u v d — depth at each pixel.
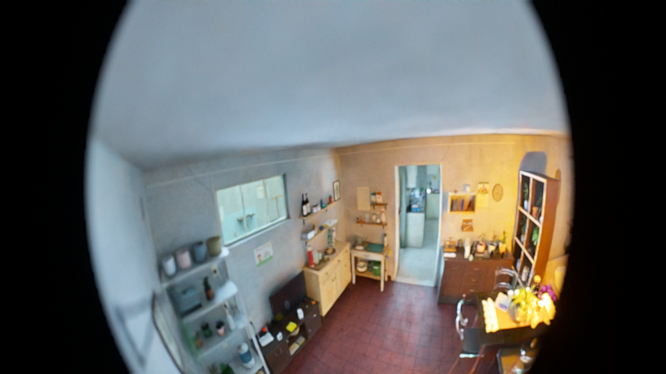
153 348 0.249
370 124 1.151
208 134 0.631
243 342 1.669
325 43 0.256
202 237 1.412
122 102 0.123
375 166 3.410
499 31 0.123
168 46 0.122
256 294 1.957
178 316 0.226
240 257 1.809
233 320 1.456
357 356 1.951
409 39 0.238
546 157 1.073
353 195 3.798
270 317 2.112
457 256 2.231
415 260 3.895
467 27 0.159
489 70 0.254
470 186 2.305
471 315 1.797
